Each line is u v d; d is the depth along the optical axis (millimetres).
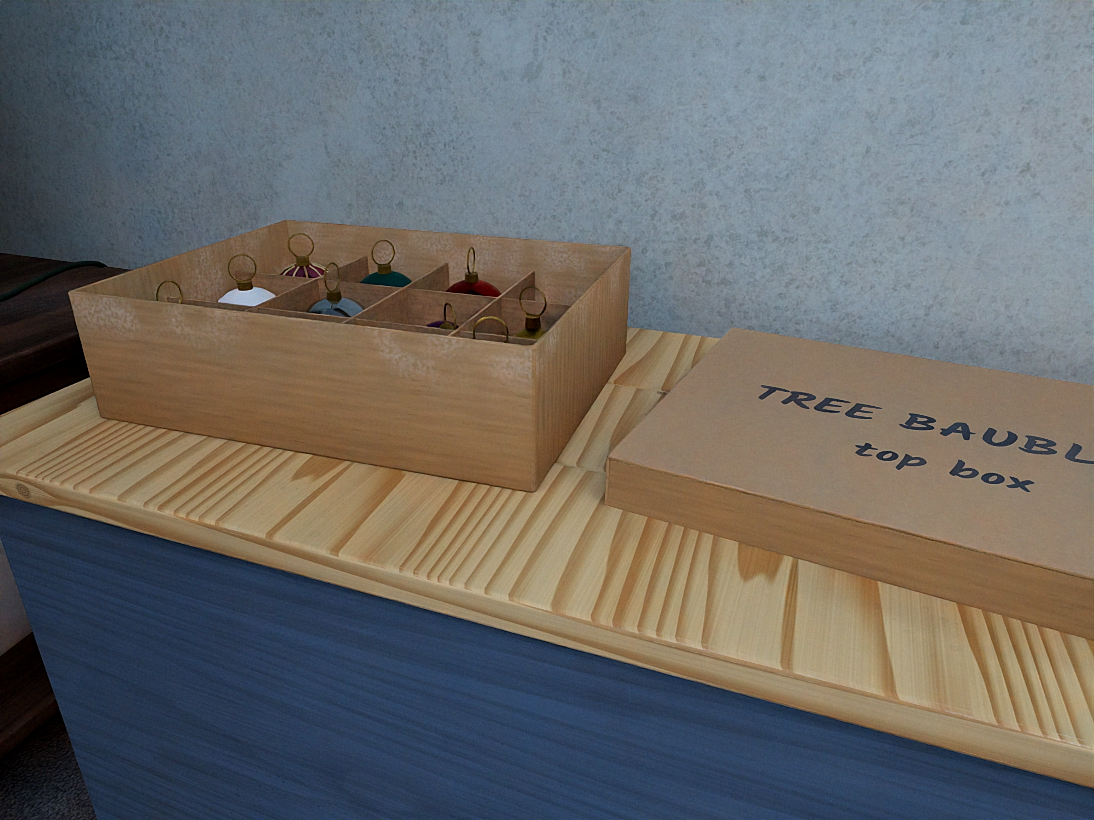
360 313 519
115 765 590
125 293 518
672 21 618
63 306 728
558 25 650
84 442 484
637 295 718
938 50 563
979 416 453
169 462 461
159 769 569
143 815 606
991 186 585
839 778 351
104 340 485
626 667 370
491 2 662
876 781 344
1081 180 563
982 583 340
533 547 386
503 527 402
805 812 366
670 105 643
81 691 565
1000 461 405
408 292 575
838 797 355
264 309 531
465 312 567
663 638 329
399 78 718
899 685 304
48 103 877
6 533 517
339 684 454
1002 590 337
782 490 378
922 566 350
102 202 907
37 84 872
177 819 589
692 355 622
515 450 423
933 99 576
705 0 604
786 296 670
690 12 611
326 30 725
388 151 751
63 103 870
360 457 459
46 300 744
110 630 519
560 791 422
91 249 942
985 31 549
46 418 514
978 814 332
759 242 661
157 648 507
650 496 405
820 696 311
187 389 480
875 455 410
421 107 721
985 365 635
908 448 417
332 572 385
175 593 476
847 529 361
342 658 443
